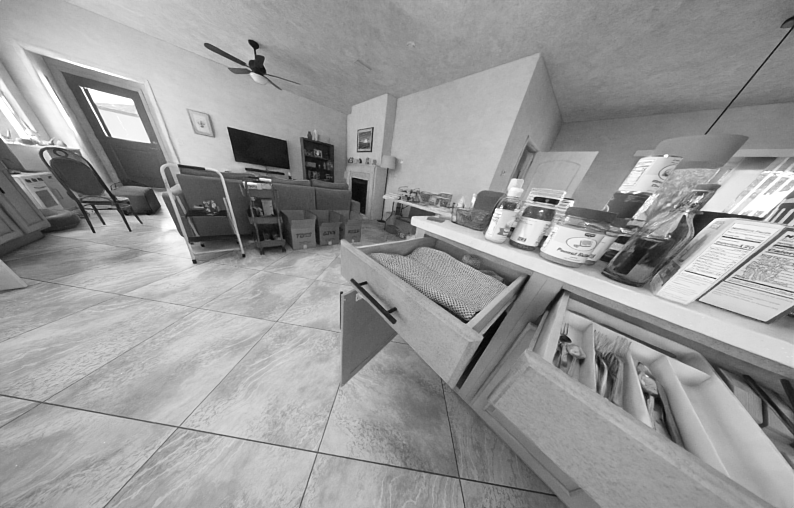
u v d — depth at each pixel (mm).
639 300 378
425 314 326
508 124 2432
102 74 3427
